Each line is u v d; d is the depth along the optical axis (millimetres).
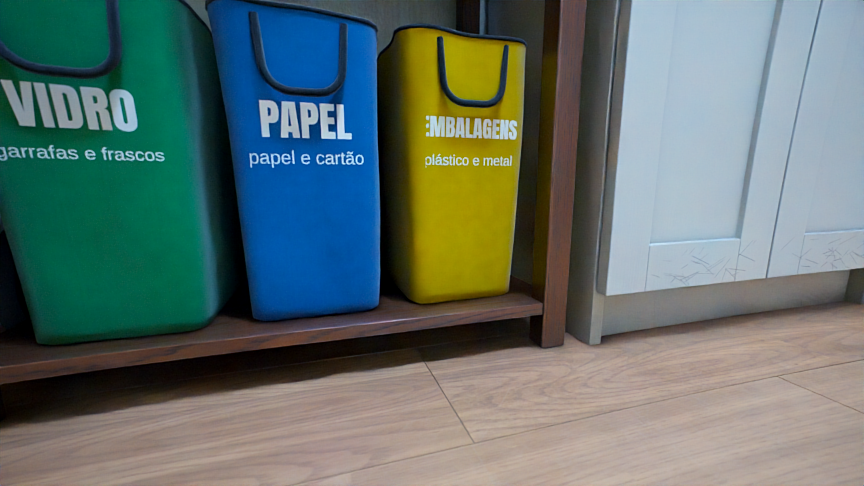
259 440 322
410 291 481
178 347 364
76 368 343
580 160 497
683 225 499
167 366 448
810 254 574
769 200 527
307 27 368
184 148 364
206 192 411
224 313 447
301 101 382
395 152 478
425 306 472
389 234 549
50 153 330
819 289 660
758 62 486
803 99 510
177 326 385
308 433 331
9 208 332
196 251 381
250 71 363
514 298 503
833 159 562
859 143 571
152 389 400
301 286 420
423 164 439
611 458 301
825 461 304
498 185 475
